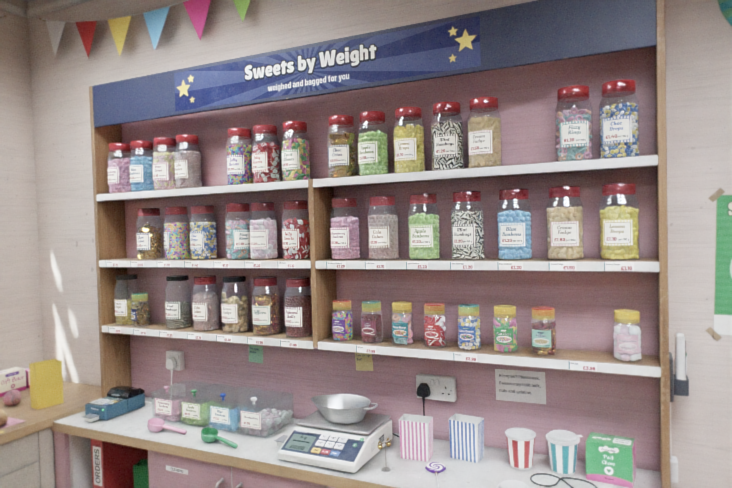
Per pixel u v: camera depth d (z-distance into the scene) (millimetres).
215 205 2534
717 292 1717
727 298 1707
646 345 1800
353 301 2250
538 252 1933
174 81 2403
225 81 2286
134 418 2452
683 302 1759
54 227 3028
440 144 1929
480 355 1873
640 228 1795
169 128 2635
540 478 1774
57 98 2979
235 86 2265
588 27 1692
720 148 1701
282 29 2358
